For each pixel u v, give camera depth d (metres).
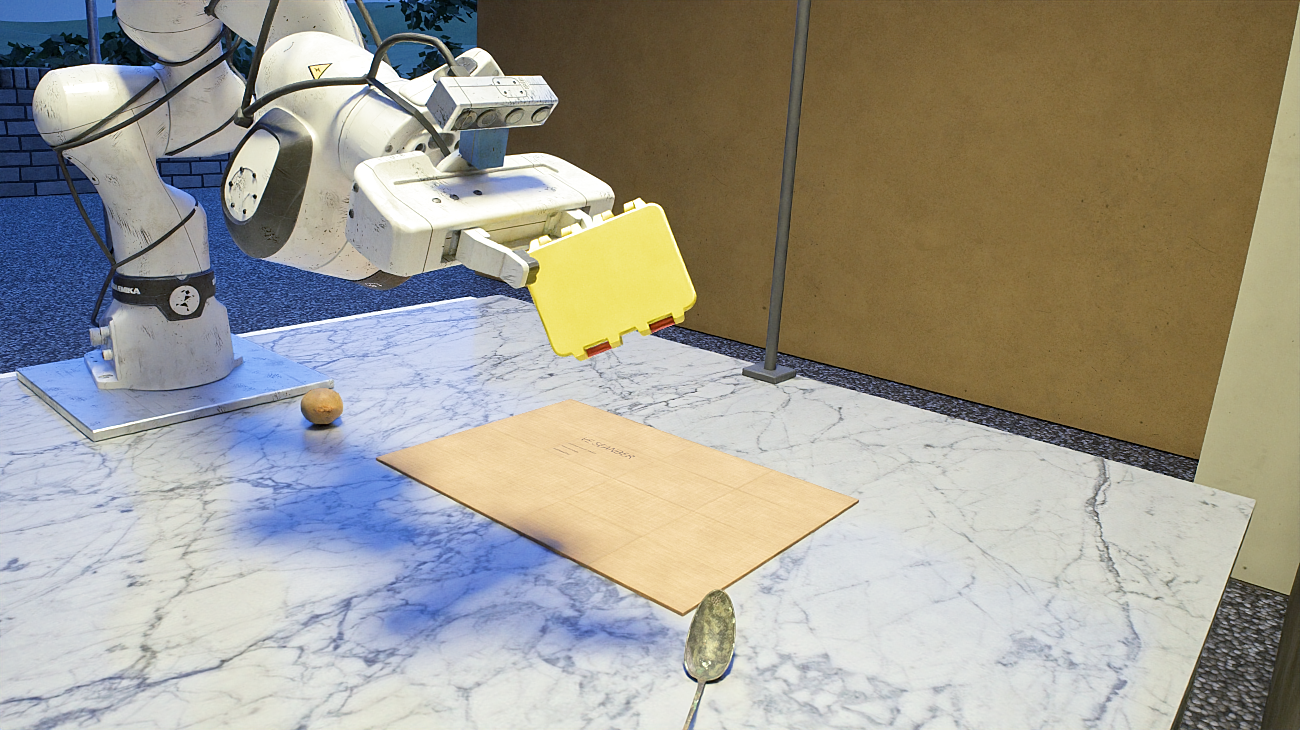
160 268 1.046
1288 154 2.346
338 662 0.606
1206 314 3.479
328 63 0.634
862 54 4.232
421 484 0.892
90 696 0.550
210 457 0.922
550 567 0.750
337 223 0.667
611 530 0.814
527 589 0.714
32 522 0.760
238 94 1.068
